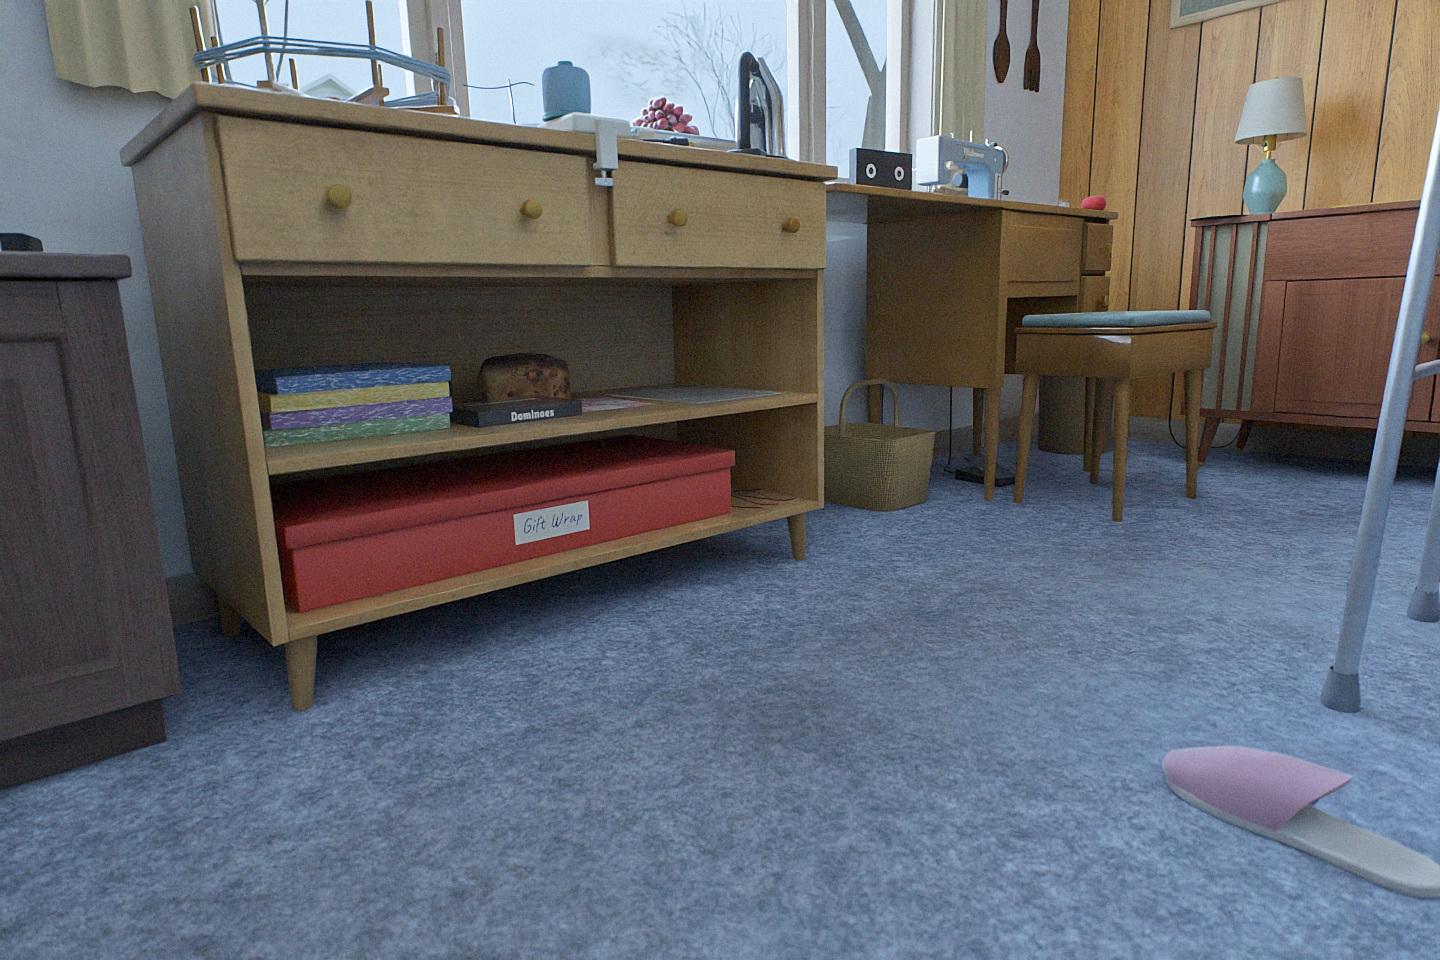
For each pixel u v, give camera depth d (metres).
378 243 1.132
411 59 1.221
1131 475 2.604
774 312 1.810
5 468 0.941
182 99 1.012
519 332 1.803
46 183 1.354
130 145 1.277
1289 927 0.740
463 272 1.231
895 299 2.436
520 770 1.020
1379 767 0.984
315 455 1.132
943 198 1.977
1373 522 1.076
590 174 1.345
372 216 1.122
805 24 2.481
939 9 2.705
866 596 1.591
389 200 1.134
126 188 1.420
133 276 1.441
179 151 1.104
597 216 1.363
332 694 1.239
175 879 0.841
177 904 0.805
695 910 0.776
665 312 2.046
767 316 1.827
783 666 1.292
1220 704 1.141
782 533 2.045
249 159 1.023
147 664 1.050
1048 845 0.856
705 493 1.661
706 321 1.974
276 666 1.344
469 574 1.353
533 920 0.769
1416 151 2.538
